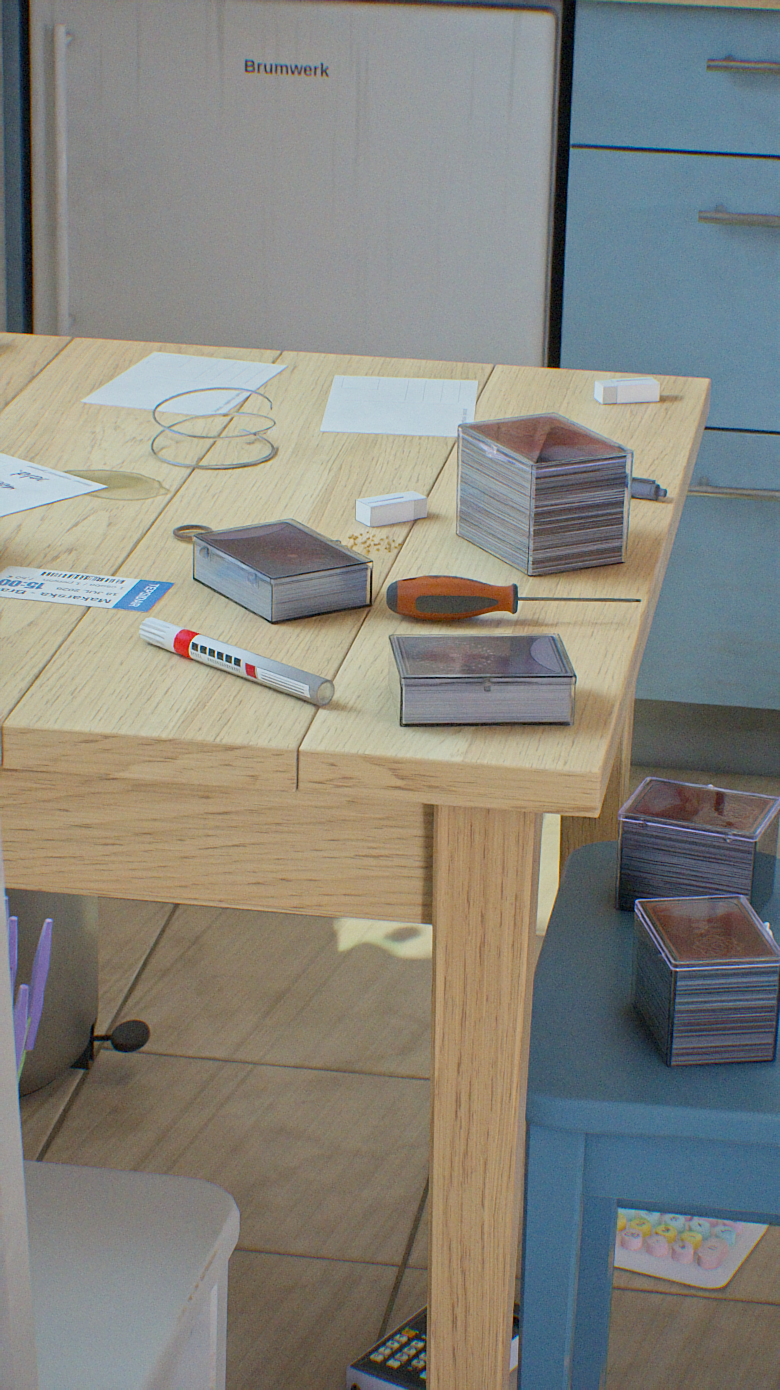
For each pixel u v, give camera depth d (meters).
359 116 3.524
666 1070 2.093
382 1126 2.999
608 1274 2.512
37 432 2.332
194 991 3.246
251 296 3.608
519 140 3.507
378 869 1.866
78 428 2.343
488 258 3.554
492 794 1.781
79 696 1.854
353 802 1.854
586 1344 2.534
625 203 3.540
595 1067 2.094
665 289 3.564
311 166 3.550
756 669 3.691
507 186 3.525
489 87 3.493
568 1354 2.125
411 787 1.787
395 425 2.368
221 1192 1.935
